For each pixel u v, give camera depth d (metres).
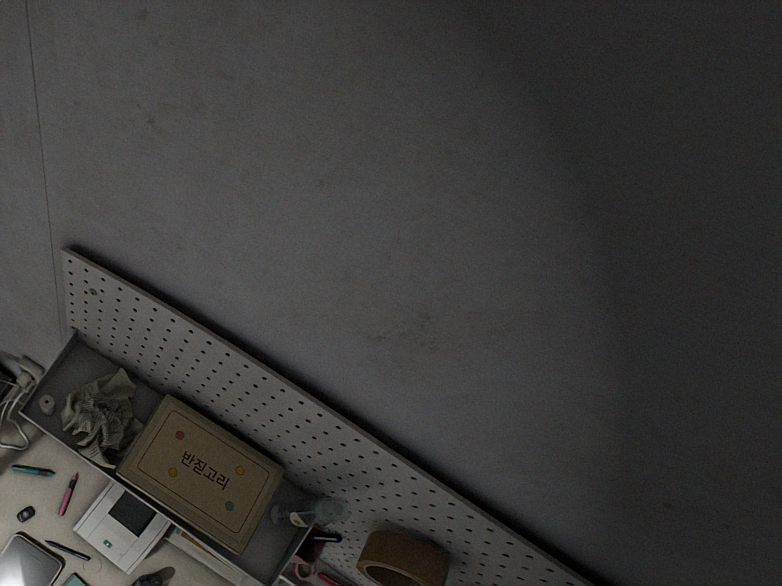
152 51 0.226
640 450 0.207
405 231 0.215
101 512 0.978
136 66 0.241
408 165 0.187
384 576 0.488
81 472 1.168
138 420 0.626
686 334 0.154
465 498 0.359
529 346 0.212
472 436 0.296
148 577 1.052
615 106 0.122
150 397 0.636
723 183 0.116
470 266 0.204
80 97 0.290
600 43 0.113
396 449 0.379
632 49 0.109
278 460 0.545
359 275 0.261
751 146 0.106
